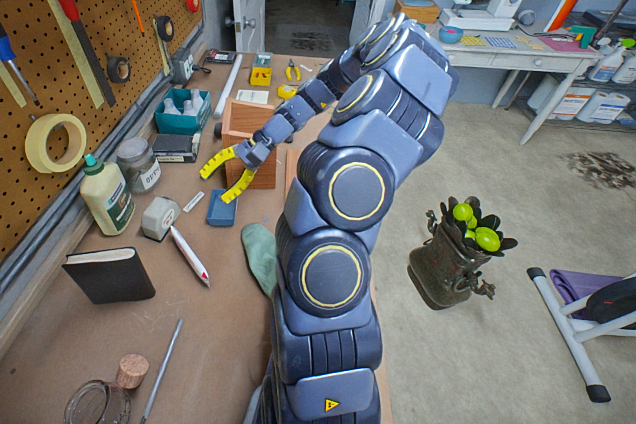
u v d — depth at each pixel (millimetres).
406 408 1146
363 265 198
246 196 778
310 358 201
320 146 230
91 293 554
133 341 540
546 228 1737
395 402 1157
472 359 1264
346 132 203
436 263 1323
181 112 1041
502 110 2593
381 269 1531
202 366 515
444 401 1163
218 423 464
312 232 197
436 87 224
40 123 520
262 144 438
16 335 541
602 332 1192
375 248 1615
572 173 2061
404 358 1260
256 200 769
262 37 2369
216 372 509
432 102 217
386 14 2274
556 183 1991
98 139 702
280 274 223
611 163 2139
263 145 438
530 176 2032
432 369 1236
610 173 2068
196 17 1251
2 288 512
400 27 252
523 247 1645
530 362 1261
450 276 1269
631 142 2311
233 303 587
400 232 1690
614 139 2334
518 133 2366
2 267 527
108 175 624
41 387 492
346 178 192
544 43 1876
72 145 594
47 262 607
